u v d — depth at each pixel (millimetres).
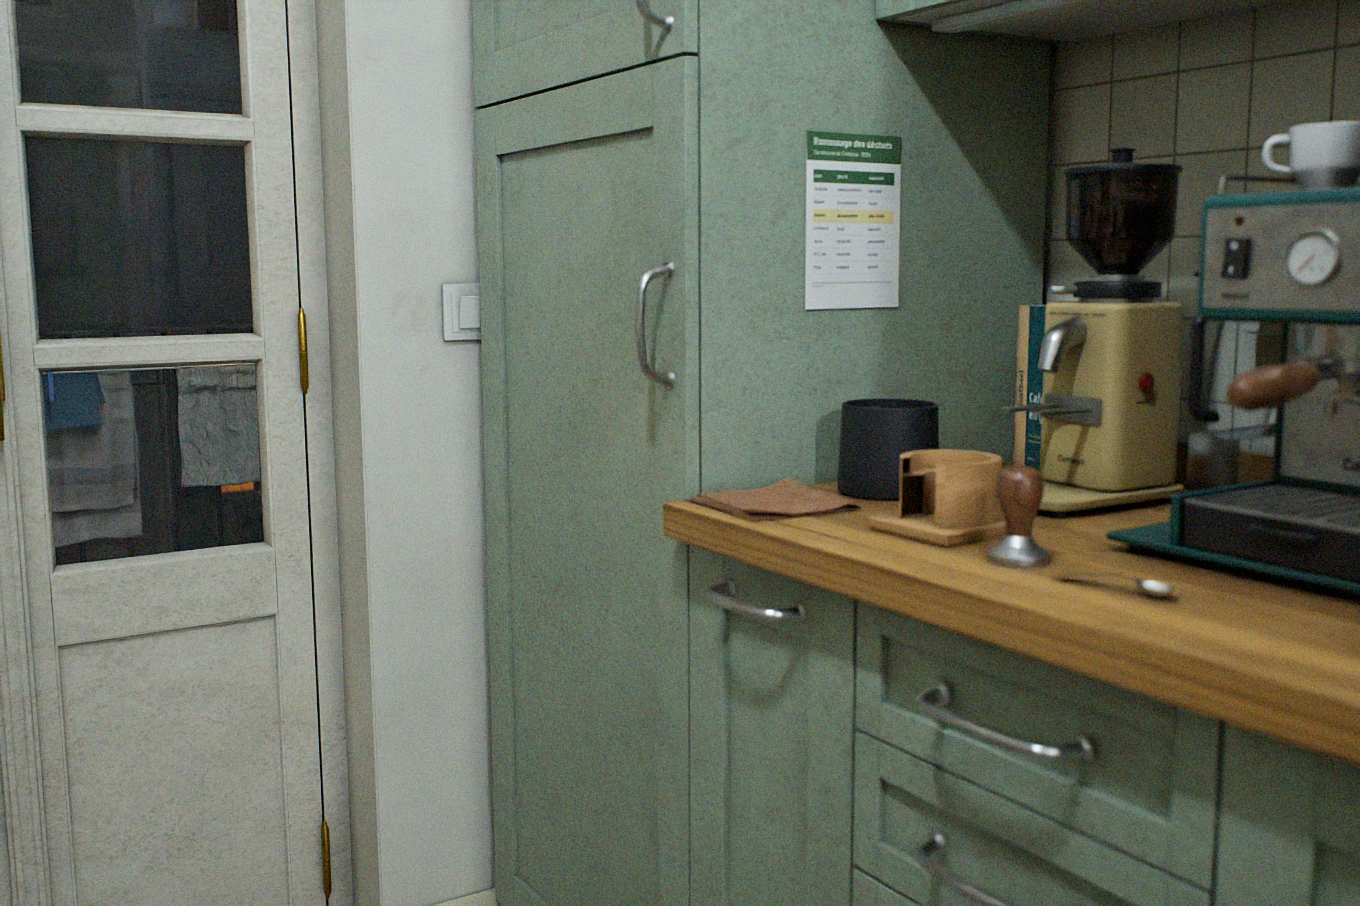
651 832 1636
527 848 1972
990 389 1728
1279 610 994
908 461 1323
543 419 1809
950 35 1619
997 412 1740
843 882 1291
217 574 1946
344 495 1992
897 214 1603
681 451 1489
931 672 1169
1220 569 1129
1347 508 1085
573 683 1793
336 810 2091
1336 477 1158
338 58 1855
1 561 1777
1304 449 1182
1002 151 1689
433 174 1910
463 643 2024
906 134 1599
